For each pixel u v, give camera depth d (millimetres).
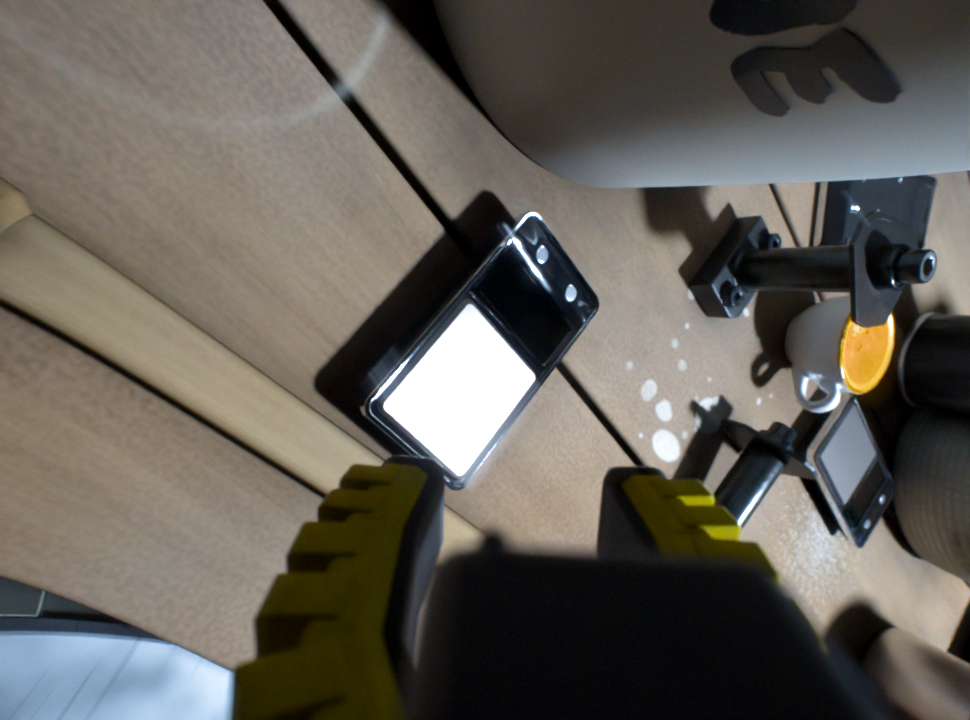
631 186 291
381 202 251
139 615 224
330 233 241
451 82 261
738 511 367
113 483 213
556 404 320
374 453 249
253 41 218
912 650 540
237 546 239
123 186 203
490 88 253
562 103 228
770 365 423
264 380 218
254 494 239
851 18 139
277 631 81
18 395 197
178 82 208
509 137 276
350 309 250
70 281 183
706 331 380
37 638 334
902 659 535
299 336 240
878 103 155
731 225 378
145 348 195
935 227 518
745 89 170
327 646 76
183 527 227
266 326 233
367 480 118
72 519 209
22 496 201
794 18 146
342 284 247
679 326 365
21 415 198
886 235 303
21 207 173
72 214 197
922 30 136
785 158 197
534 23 207
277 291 233
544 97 232
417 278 265
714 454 402
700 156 216
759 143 192
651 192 336
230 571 239
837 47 146
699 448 392
